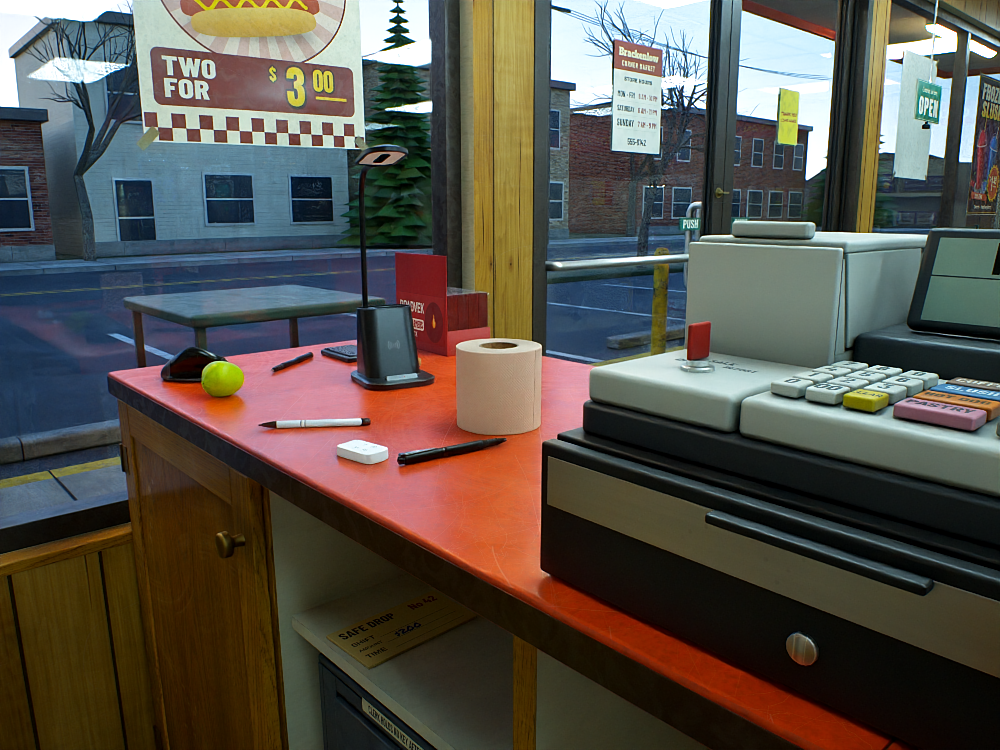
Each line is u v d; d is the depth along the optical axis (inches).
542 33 72.10
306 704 39.68
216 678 44.25
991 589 13.23
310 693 39.74
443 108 68.63
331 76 61.63
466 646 35.55
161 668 53.16
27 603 50.00
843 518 15.85
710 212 99.04
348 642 35.54
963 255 21.21
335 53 61.54
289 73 59.24
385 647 35.14
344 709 35.82
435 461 32.40
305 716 39.75
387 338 46.83
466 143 69.65
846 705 15.61
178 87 53.93
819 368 19.67
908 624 14.38
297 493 31.00
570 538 21.08
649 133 89.12
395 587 41.16
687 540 18.04
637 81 86.32
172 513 45.88
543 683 23.65
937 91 126.87
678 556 18.37
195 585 44.58
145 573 51.91
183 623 47.53
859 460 16.15
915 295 21.92
